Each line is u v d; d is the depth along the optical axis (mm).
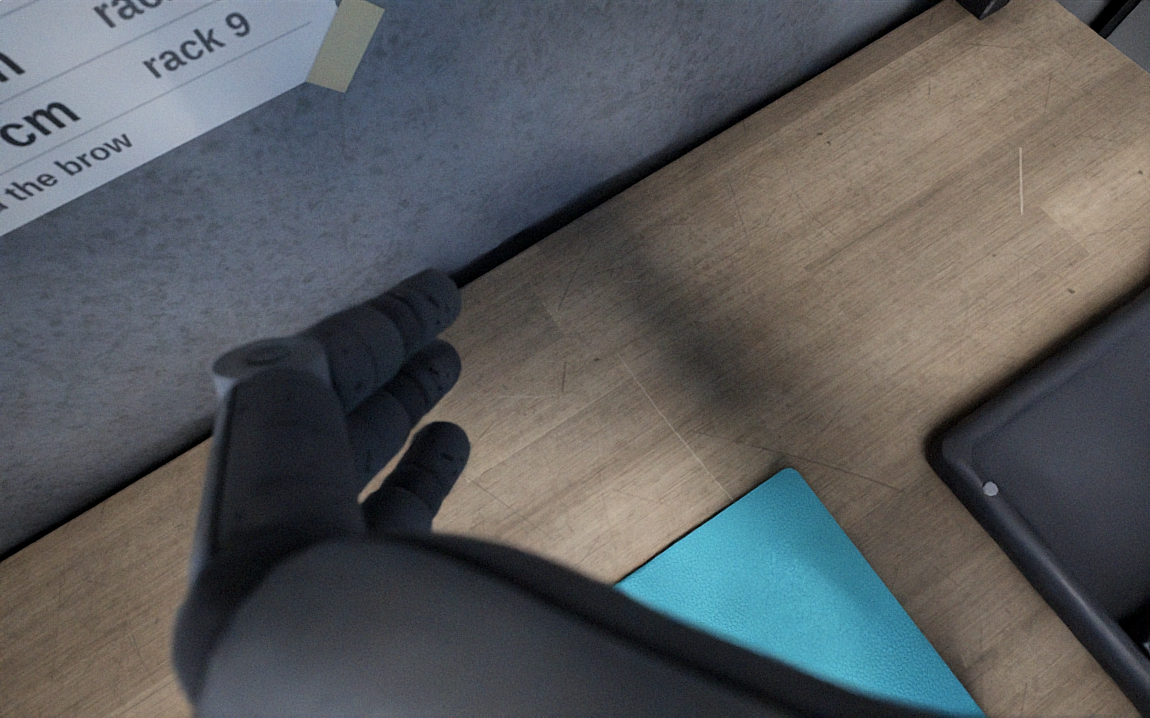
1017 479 308
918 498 313
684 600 301
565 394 344
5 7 159
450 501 328
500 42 258
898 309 347
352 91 238
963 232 360
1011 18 408
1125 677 269
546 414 341
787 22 367
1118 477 305
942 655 290
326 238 297
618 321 356
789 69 414
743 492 320
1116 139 373
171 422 349
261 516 62
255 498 64
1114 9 734
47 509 350
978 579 299
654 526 317
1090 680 283
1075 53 395
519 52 269
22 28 164
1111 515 299
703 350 347
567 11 265
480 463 334
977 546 304
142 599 322
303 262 301
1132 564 292
